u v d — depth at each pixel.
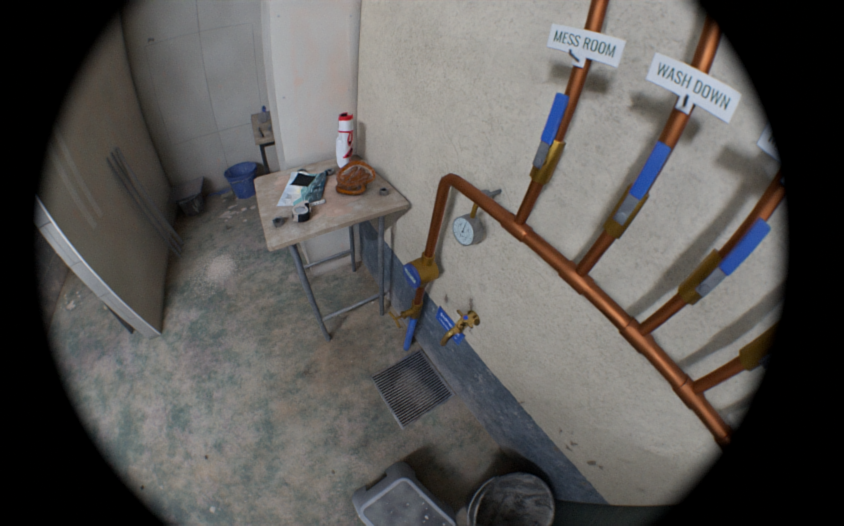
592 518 0.360
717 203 0.172
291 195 0.780
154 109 1.216
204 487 0.524
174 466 0.535
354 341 1.195
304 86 0.759
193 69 1.244
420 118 0.638
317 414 0.902
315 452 0.777
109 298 0.659
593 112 0.286
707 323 0.202
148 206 1.204
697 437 0.193
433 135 0.620
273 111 0.900
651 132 0.225
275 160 2.226
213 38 1.185
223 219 1.742
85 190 0.557
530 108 0.374
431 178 0.693
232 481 0.590
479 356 0.779
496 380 0.734
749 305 0.143
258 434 0.776
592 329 0.397
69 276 0.964
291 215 0.705
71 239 0.447
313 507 0.599
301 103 0.797
